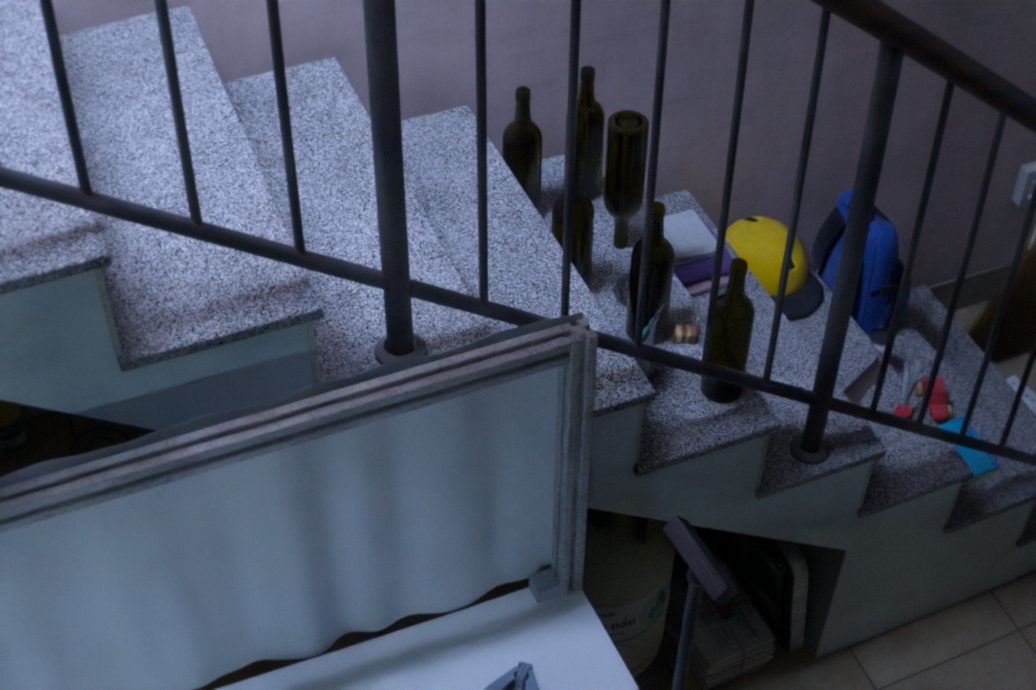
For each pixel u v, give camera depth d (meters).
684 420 2.549
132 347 1.888
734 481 2.631
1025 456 3.100
